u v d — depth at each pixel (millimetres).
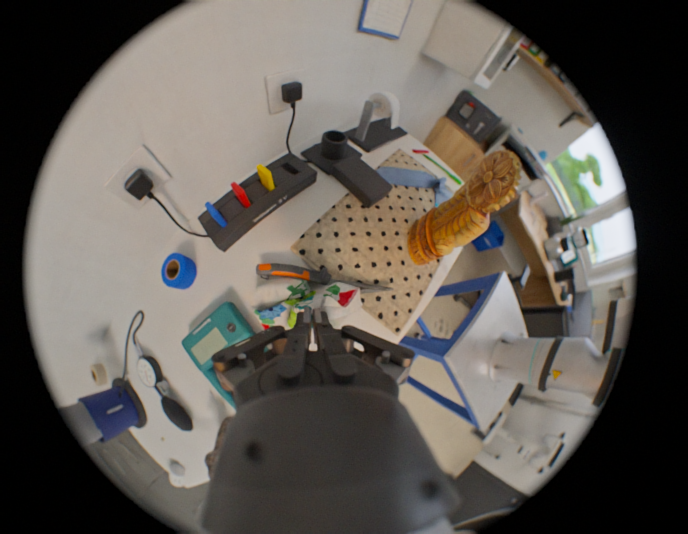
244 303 277
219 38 59
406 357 91
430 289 322
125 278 217
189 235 290
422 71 315
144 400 185
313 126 349
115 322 214
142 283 252
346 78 251
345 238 320
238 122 214
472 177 167
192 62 70
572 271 452
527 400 894
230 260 291
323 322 134
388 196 355
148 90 59
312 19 83
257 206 283
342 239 319
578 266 590
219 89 135
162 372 218
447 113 817
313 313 156
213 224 267
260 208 283
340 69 219
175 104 107
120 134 71
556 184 594
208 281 277
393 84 339
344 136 321
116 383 162
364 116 307
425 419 1013
